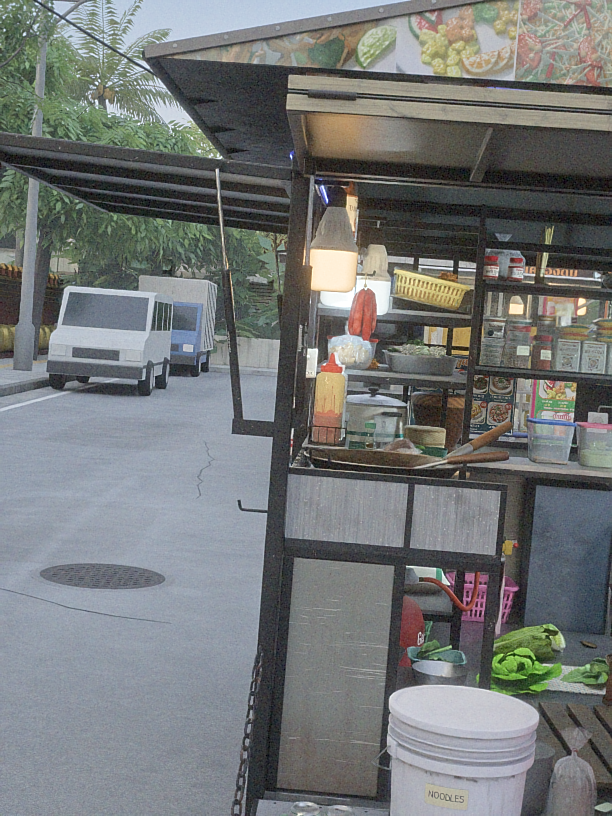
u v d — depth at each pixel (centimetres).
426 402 480.1
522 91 218.1
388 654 288.3
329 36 272.8
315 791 294.2
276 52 273.6
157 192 368.5
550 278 733.5
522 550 501.9
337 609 288.7
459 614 370.3
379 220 357.1
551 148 243.7
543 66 270.8
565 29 270.1
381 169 269.9
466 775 240.9
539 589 480.3
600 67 270.2
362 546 287.0
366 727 290.0
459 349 534.1
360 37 272.5
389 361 397.7
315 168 258.3
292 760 291.4
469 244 449.5
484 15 270.8
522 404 856.3
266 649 285.0
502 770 242.3
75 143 283.1
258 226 451.2
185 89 308.9
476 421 534.8
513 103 218.3
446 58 271.8
